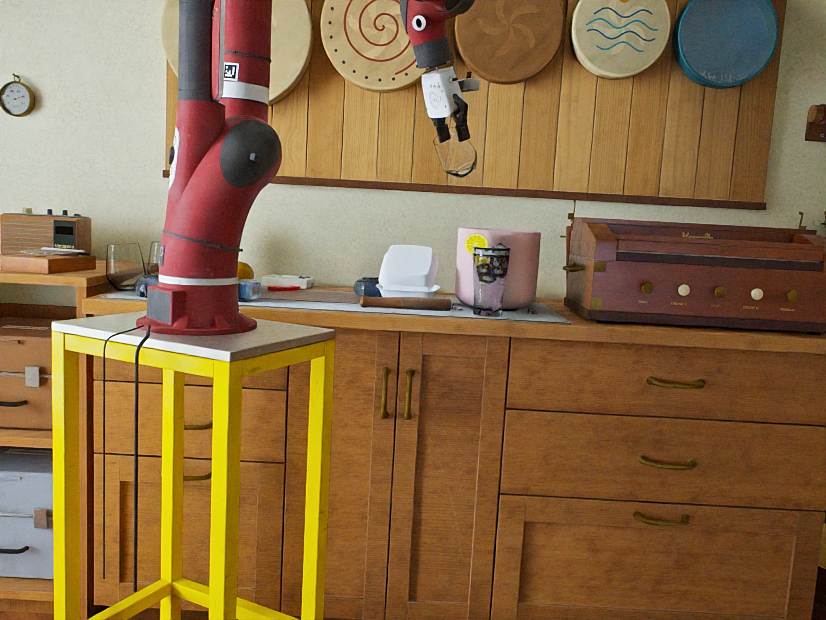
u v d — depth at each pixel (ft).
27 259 5.576
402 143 6.830
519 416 5.468
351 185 6.856
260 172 4.207
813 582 5.621
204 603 5.122
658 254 5.353
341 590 5.682
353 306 5.582
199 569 5.667
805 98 6.812
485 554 5.609
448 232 6.992
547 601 5.683
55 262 5.614
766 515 5.555
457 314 5.449
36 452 6.349
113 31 6.774
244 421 5.486
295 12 6.462
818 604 6.800
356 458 5.544
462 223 6.980
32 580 5.993
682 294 5.305
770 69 6.724
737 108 6.770
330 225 6.990
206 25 4.069
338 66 6.546
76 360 4.332
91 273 5.759
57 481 4.378
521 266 5.625
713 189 6.866
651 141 6.813
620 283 5.381
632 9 6.492
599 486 5.534
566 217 6.967
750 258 5.378
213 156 4.121
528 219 6.971
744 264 5.358
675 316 5.397
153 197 6.967
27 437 5.678
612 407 5.454
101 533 5.606
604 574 5.651
